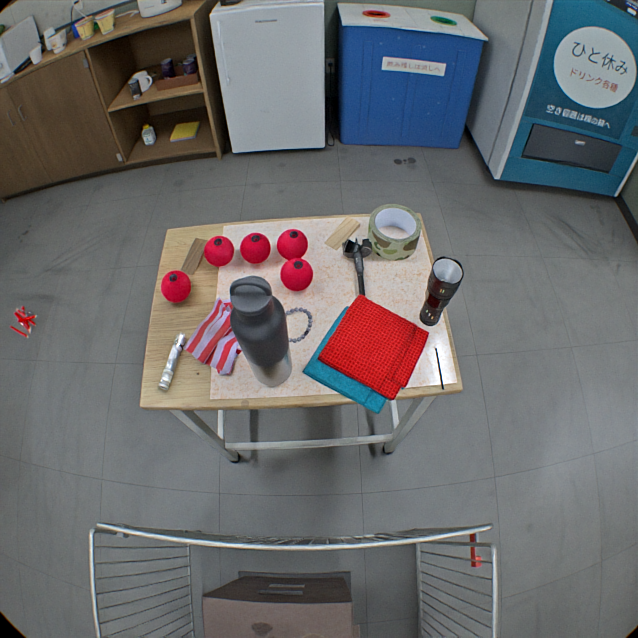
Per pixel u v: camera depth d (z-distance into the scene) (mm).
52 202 1875
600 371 1350
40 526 1029
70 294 1547
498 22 1343
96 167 1852
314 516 1134
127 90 1660
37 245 1710
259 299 470
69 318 1485
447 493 1160
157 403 642
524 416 1279
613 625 781
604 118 1347
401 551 1069
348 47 1496
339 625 605
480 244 1663
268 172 1889
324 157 1944
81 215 1797
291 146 1903
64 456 1187
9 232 1781
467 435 1256
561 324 1463
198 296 749
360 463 1220
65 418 1263
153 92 1609
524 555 1023
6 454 1157
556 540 1034
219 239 741
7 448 1171
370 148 1986
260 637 587
